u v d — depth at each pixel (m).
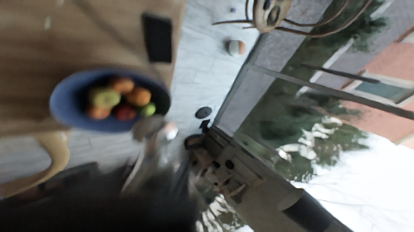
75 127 0.352
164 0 0.330
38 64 0.286
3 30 0.234
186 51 1.178
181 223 0.058
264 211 2.078
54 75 0.313
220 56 1.449
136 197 0.054
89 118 0.397
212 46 1.296
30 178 0.546
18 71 0.277
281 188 1.768
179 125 1.967
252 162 2.032
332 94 1.205
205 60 1.371
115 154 1.624
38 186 1.219
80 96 0.358
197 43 1.183
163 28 0.364
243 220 2.560
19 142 0.616
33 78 0.297
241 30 1.357
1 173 1.032
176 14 0.366
